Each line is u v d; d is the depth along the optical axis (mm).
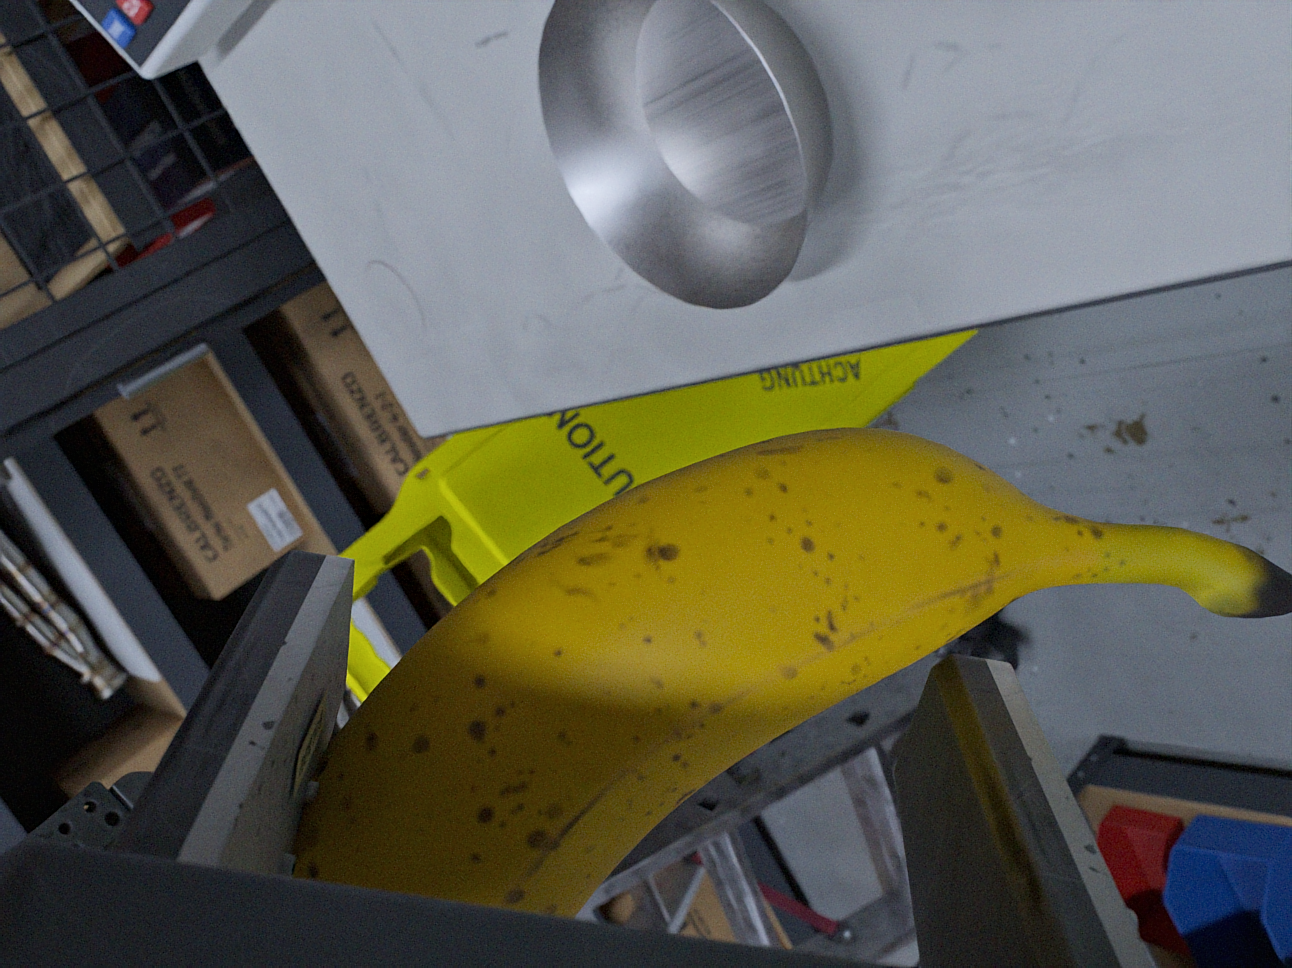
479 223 747
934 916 137
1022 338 1690
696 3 535
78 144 948
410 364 911
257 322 2608
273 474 2443
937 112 480
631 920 2278
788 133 537
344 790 137
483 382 848
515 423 1310
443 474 1286
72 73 941
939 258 517
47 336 913
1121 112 428
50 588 2340
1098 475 1723
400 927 85
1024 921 114
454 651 139
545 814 133
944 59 466
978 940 123
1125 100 425
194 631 2753
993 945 120
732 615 134
